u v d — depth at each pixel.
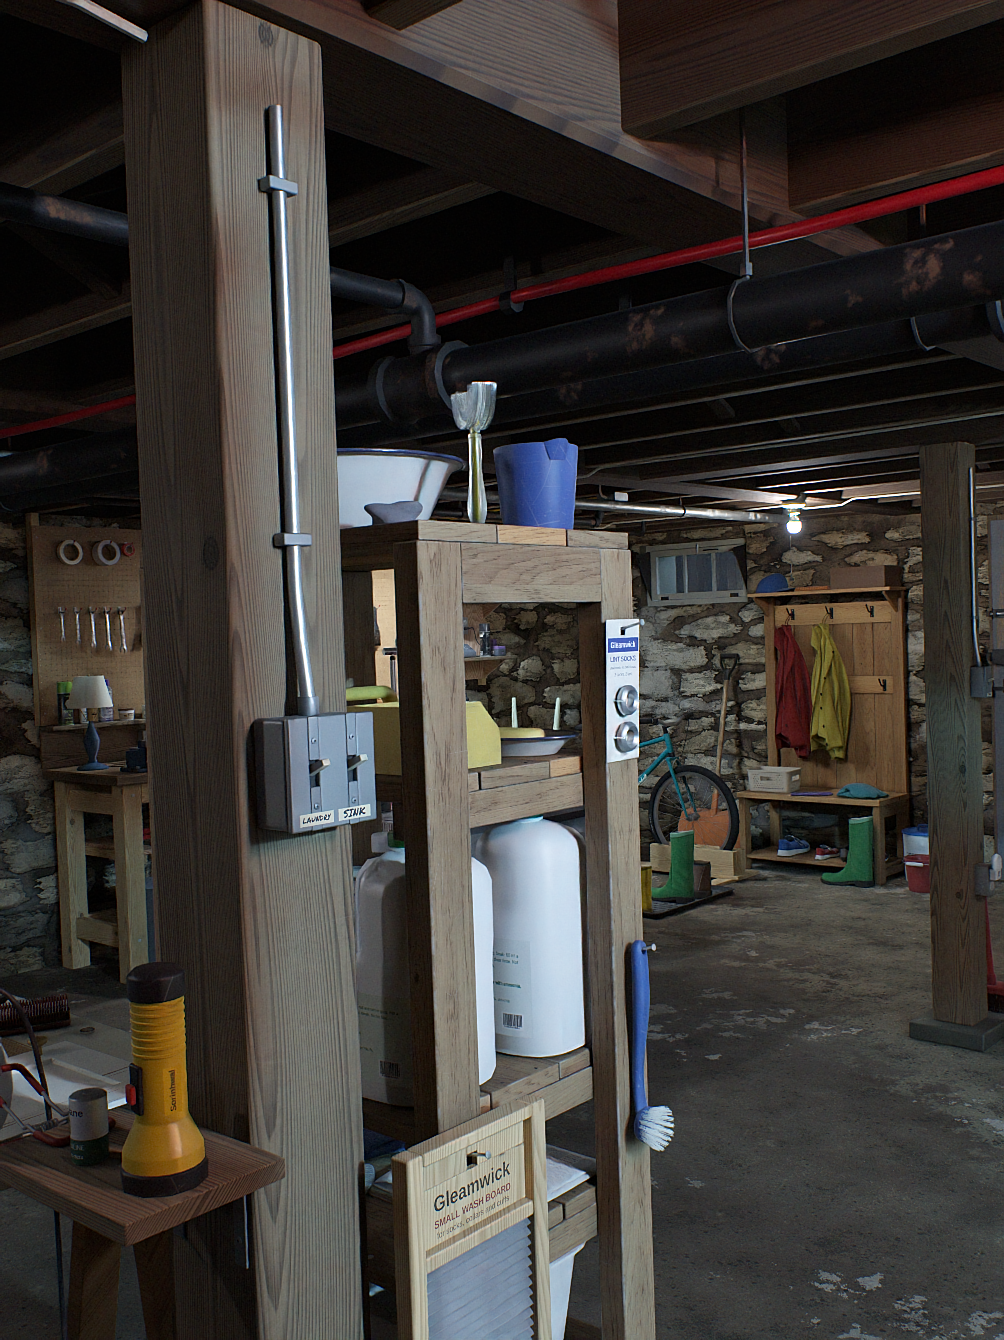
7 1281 2.922
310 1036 1.232
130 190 1.235
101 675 5.940
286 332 1.196
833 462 4.707
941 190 1.672
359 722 1.209
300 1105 1.222
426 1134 1.321
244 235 1.177
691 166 1.689
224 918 1.191
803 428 4.195
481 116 1.442
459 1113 1.330
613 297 2.611
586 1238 1.554
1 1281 2.923
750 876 7.294
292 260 1.219
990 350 2.813
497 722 8.105
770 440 4.278
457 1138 1.289
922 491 4.332
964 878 4.299
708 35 1.484
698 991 5.044
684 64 1.507
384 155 1.843
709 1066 4.183
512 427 3.882
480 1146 1.333
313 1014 1.235
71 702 5.590
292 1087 1.215
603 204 1.756
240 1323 1.204
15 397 3.095
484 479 5.126
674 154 1.659
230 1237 1.208
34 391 3.132
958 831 4.305
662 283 2.531
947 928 4.346
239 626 1.171
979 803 4.358
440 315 2.278
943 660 4.311
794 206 1.880
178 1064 1.091
